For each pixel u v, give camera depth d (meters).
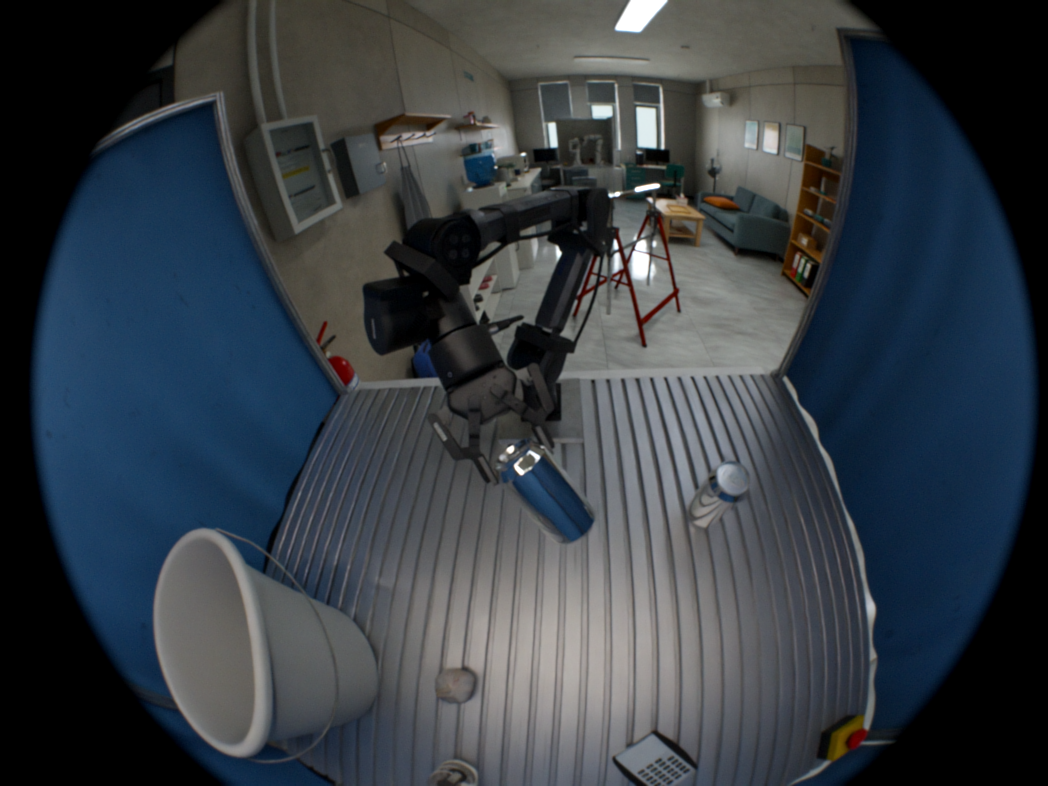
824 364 0.465
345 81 0.755
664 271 2.896
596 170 5.195
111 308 0.117
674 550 0.412
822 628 0.243
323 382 0.696
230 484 0.381
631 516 0.465
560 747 0.217
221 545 0.187
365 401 0.725
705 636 0.306
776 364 1.821
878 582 0.223
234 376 0.415
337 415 0.707
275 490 0.508
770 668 0.233
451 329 0.315
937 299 0.150
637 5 0.982
